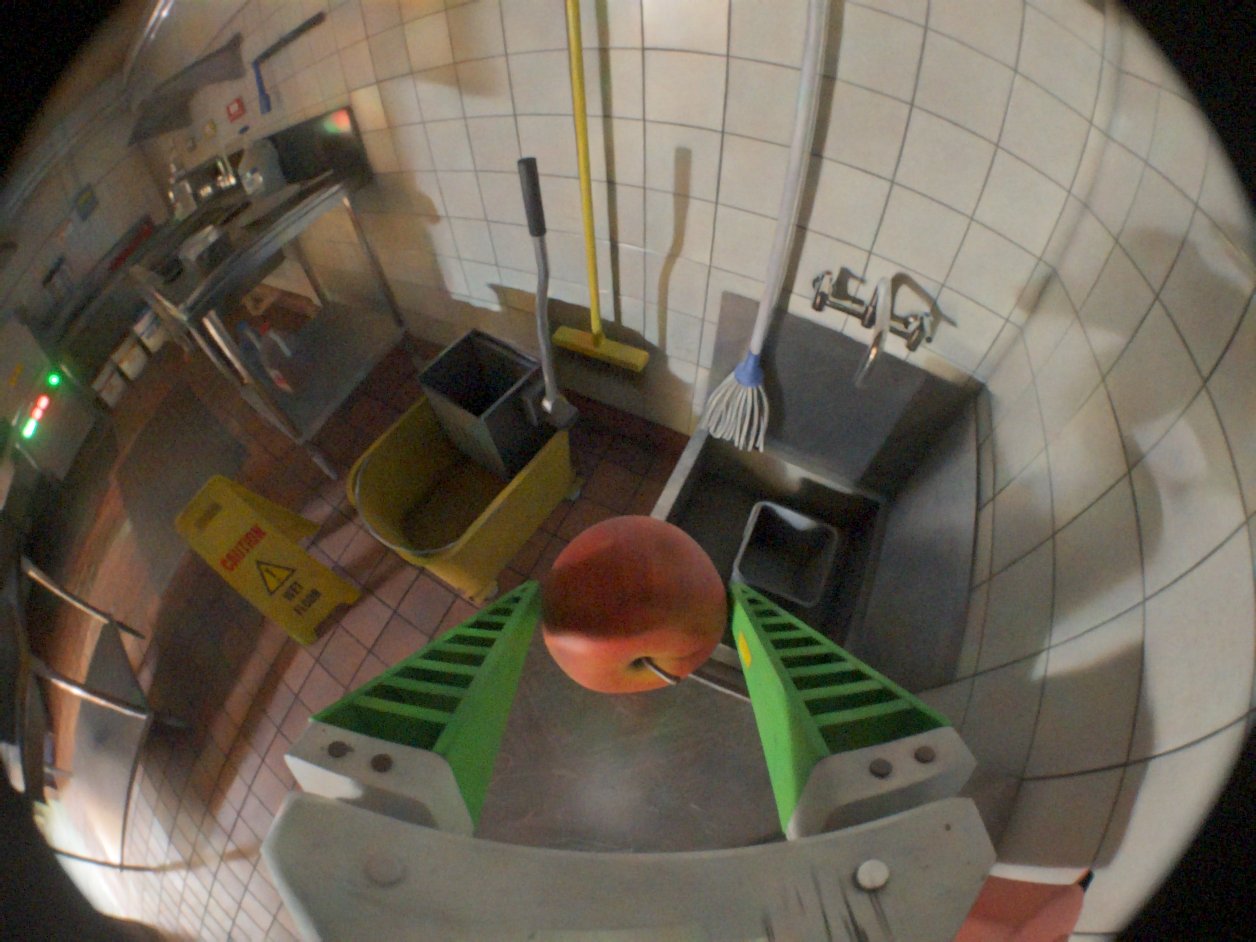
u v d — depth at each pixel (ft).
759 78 1.708
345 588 4.051
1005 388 2.056
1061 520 1.214
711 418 3.797
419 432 3.985
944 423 2.835
